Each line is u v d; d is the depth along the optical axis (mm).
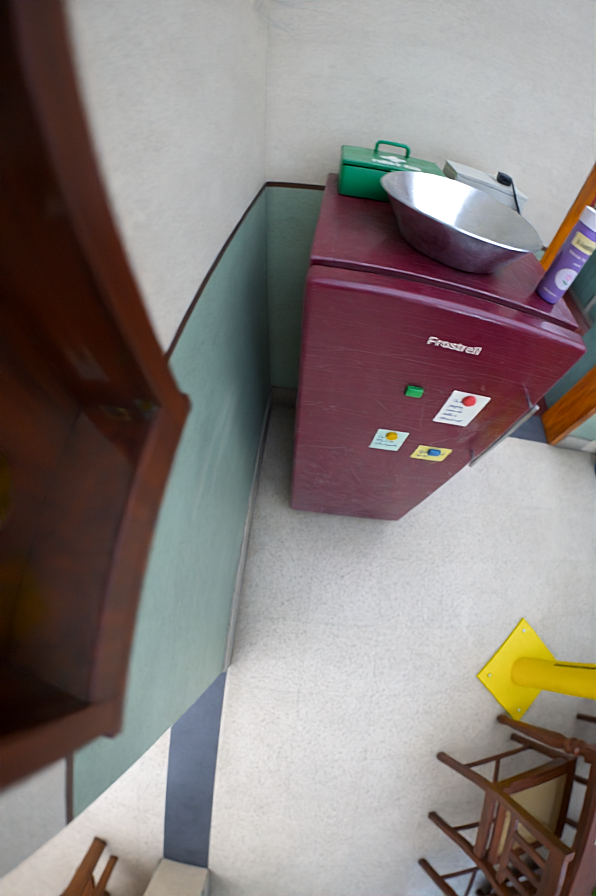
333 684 1209
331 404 712
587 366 1623
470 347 504
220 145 413
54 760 79
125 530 175
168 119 250
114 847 636
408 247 506
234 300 743
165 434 223
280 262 1049
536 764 960
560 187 606
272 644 1278
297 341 1407
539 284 484
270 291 1171
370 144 650
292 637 1299
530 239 458
